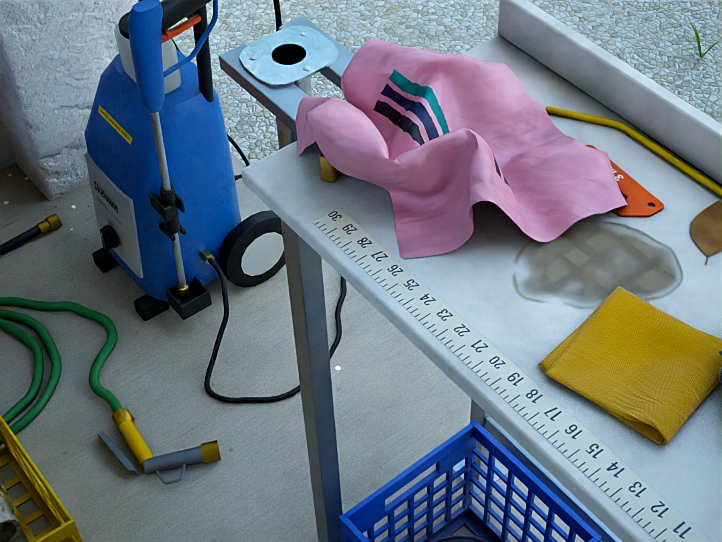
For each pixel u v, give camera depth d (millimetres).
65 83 2422
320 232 1228
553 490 1846
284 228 1343
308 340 1463
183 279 2241
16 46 2296
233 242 2273
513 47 1431
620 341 1107
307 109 1287
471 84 1291
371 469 2085
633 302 1139
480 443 1840
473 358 1107
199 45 1929
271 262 2368
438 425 2144
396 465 2089
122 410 2152
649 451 1031
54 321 2347
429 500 1884
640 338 1110
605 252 1193
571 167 1240
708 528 978
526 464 1880
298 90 1391
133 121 2084
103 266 2415
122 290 2397
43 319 2351
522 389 1081
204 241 2260
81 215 2551
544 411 1063
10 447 2090
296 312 1444
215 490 2067
